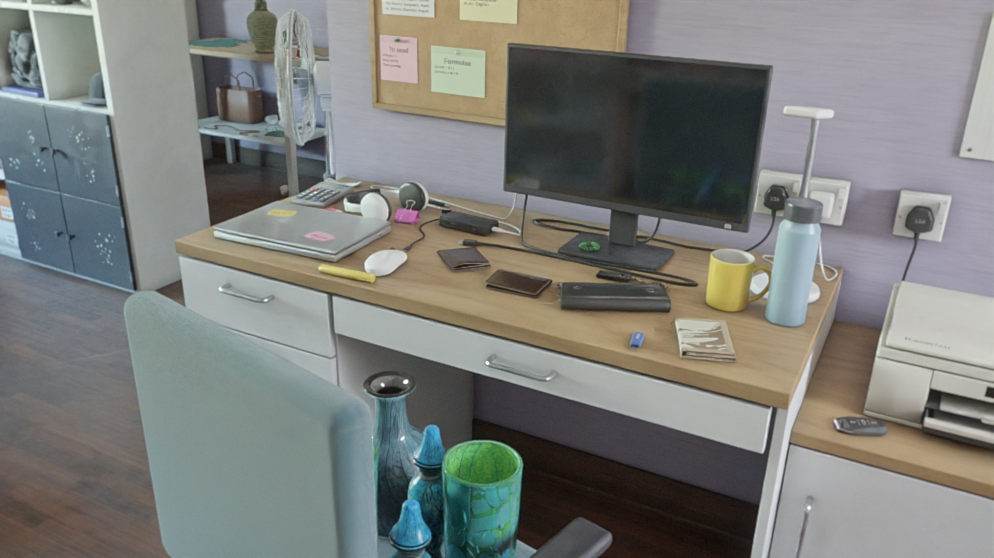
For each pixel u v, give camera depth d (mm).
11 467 2284
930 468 1305
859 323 1778
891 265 1708
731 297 1520
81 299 3304
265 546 950
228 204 4457
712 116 1589
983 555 1312
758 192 1752
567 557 1065
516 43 1734
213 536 1036
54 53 3202
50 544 2006
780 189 1705
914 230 1610
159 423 1044
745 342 1423
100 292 3370
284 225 1846
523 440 2310
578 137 1734
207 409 946
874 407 1426
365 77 2169
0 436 2420
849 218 1717
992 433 1327
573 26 1843
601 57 1653
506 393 2298
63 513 2112
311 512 859
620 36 1797
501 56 1950
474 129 2066
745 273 1504
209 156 5309
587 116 1709
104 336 3015
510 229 1933
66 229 3413
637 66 1625
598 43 1829
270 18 4333
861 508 1382
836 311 1793
